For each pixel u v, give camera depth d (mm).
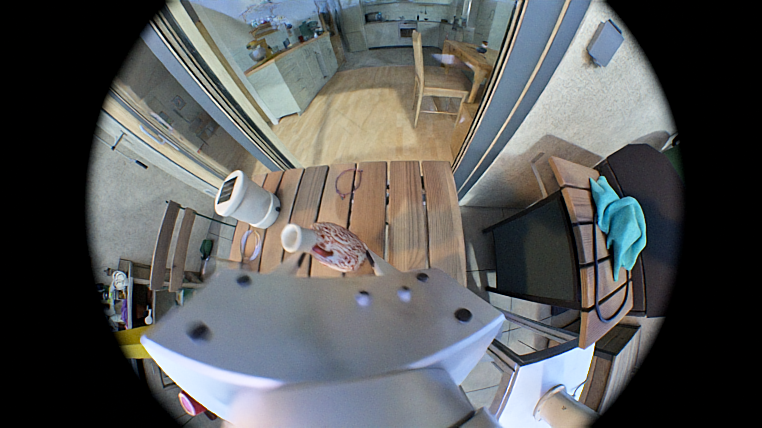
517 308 669
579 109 183
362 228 268
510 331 611
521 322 404
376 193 293
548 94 205
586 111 172
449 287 58
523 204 887
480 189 765
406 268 234
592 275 92
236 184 191
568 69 117
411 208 274
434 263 232
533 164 465
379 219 272
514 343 564
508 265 600
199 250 987
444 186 286
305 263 249
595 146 247
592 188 137
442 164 308
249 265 252
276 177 343
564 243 294
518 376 126
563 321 511
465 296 50
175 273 223
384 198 288
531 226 474
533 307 640
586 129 219
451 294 53
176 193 713
